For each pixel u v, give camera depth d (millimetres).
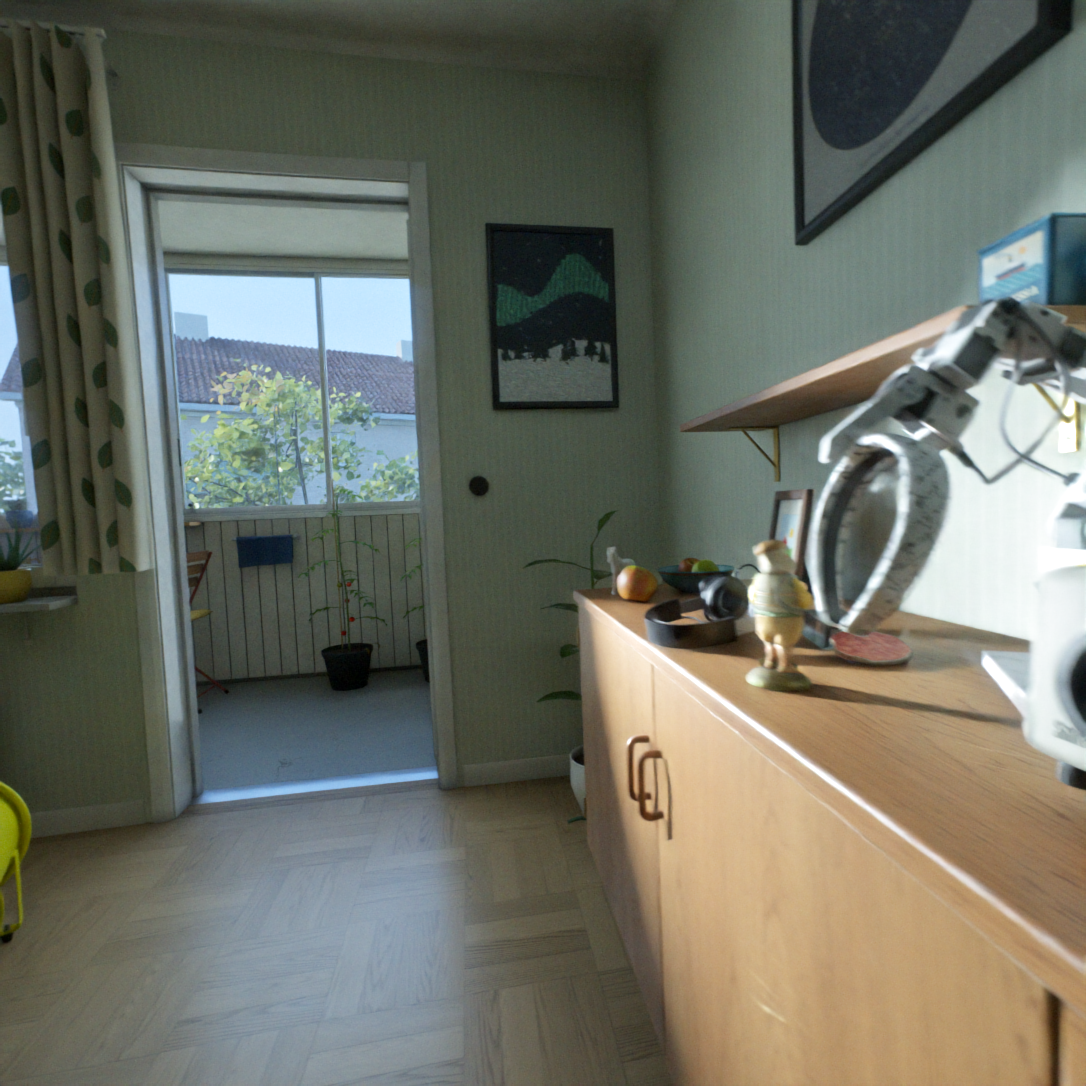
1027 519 742
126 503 1683
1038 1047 258
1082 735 262
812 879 425
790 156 1224
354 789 2114
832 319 1111
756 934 519
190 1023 1160
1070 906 259
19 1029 1170
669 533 2083
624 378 2142
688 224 1775
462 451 2058
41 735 1878
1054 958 239
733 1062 585
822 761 408
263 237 3258
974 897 275
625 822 981
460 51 1987
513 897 1487
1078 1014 240
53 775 1889
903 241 926
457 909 1450
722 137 1526
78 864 1720
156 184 1949
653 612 826
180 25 1851
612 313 2099
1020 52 704
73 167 1611
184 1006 1200
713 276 1620
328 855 1704
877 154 951
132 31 1838
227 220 3063
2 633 1848
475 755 2112
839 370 776
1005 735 440
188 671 2058
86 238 1636
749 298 1425
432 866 1632
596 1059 1045
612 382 2114
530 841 1738
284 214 3023
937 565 888
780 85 1250
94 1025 1169
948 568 868
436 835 1790
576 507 2134
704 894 639
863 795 359
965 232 814
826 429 1147
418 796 2044
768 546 567
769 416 1163
